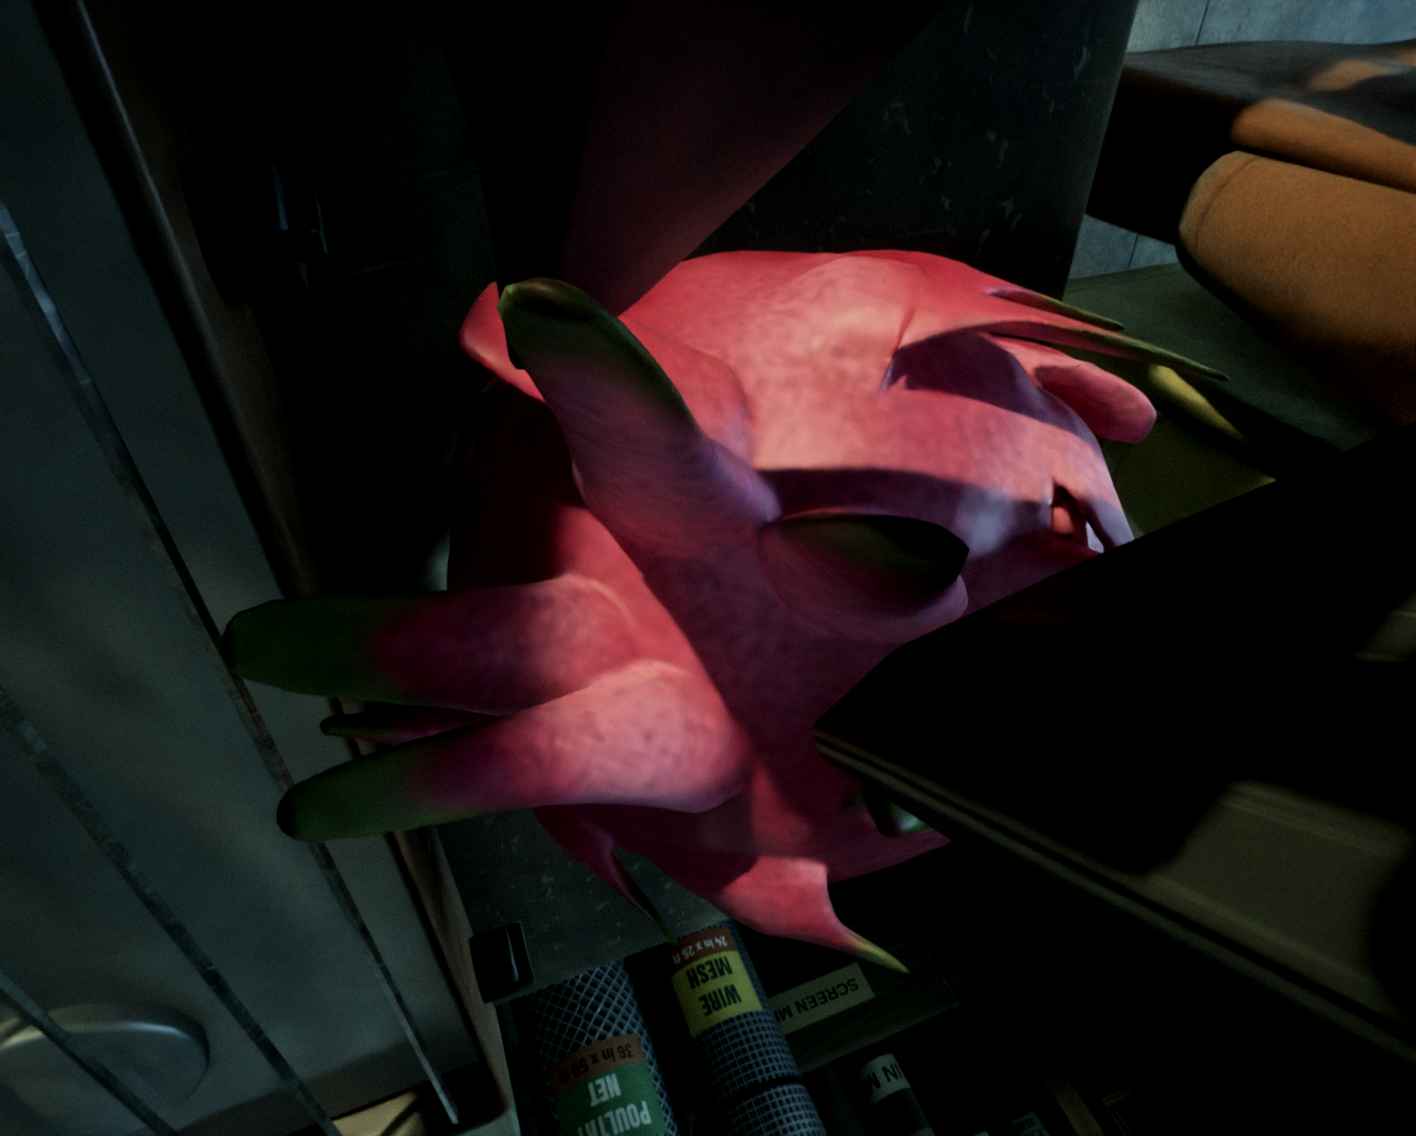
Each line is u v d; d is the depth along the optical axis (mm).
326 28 200
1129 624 60
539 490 104
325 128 211
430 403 262
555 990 1563
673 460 69
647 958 1672
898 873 2377
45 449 188
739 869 112
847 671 96
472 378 262
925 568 57
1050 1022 2342
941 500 98
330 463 262
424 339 250
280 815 69
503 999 482
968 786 56
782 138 58
